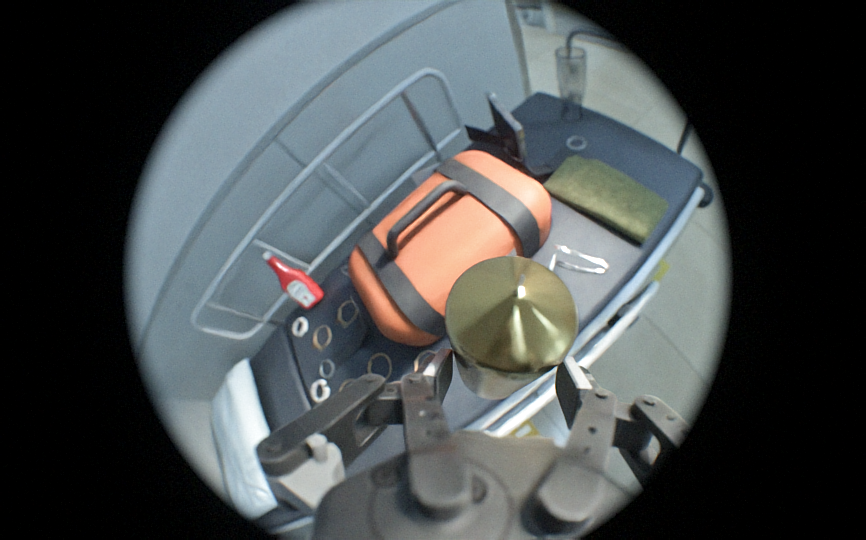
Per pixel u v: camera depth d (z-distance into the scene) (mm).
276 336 752
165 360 702
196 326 612
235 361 966
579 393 86
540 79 1589
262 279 796
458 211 437
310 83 490
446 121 785
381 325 441
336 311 673
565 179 515
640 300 428
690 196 385
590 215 474
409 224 412
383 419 94
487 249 404
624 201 435
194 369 833
